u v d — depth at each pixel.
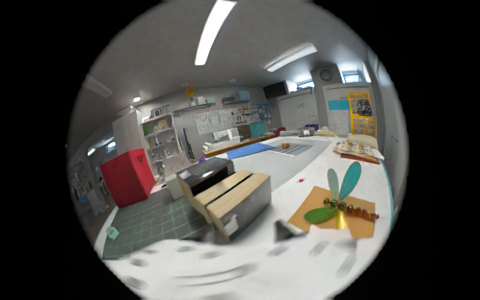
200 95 2.268
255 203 0.227
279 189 0.347
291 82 2.494
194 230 0.228
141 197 0.374
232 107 2.717
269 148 0.869
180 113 2.081
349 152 0.360
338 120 0.808
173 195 0.383
